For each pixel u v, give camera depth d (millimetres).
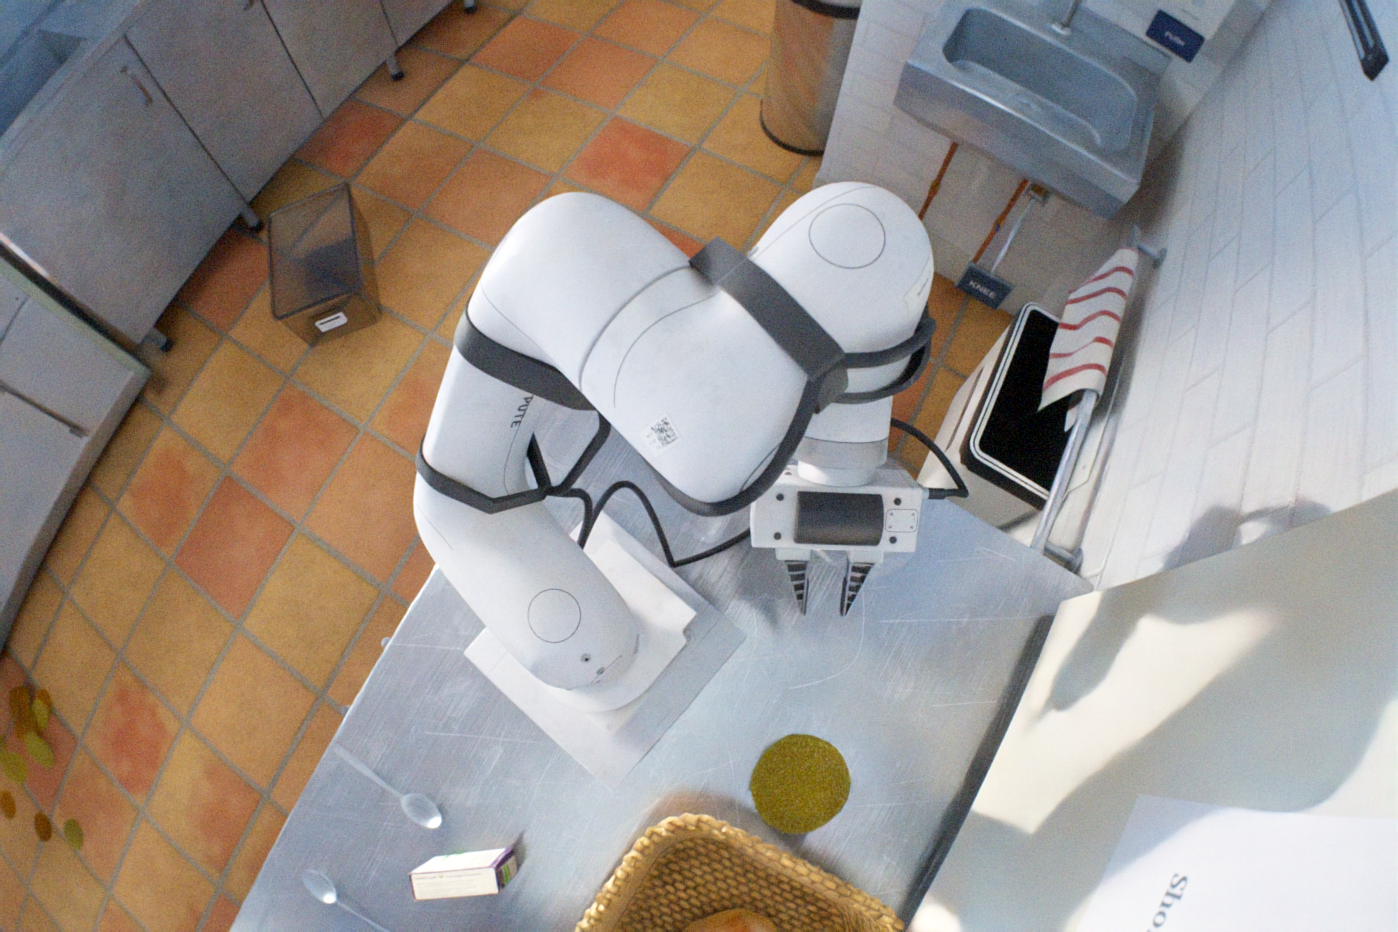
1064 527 885
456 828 630
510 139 1984
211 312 1809
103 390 1537
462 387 356
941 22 991
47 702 1451
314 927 591
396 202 1917
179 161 1438
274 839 1405
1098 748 468
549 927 604
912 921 582
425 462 397
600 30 2140
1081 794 455
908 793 646
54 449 1436
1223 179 782
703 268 289
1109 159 914
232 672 1518
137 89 1197
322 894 598
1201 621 420
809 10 1477
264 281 1839
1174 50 866
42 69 1162
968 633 693
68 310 1316
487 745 655
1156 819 356
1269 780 279
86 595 1556
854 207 275
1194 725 371
